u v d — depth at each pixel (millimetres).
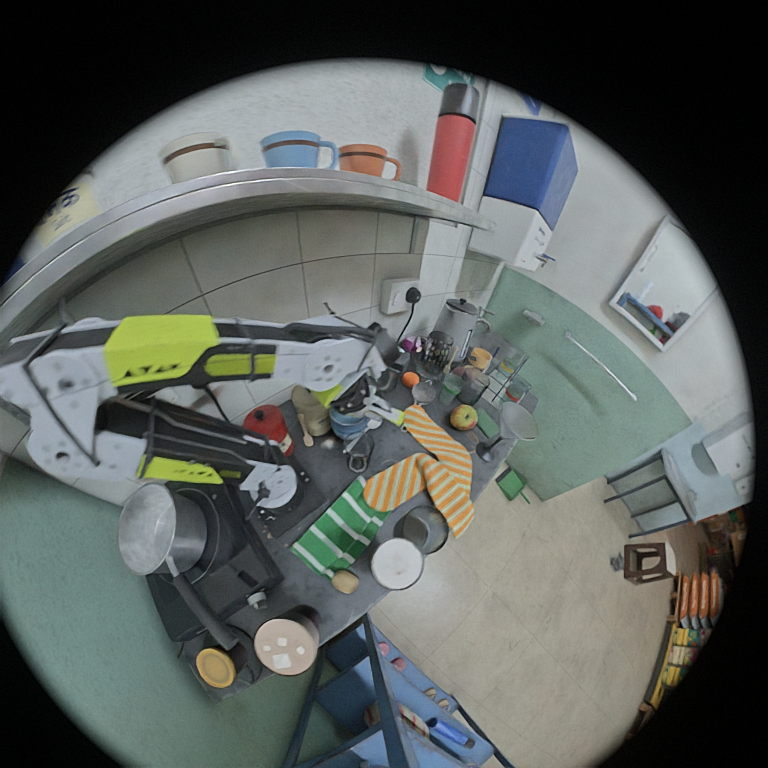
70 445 62
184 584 184
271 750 159
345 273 361
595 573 945
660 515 831
